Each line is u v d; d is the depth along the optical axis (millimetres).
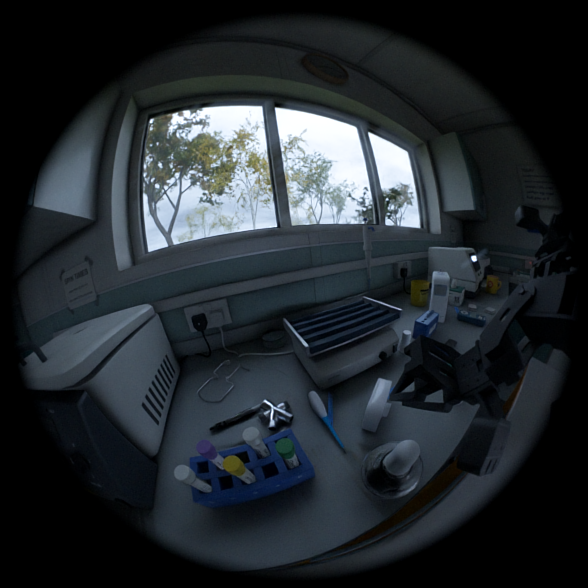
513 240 715
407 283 878
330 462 174
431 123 790
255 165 4967
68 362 73
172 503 80
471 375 92
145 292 425
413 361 125
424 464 121
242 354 482
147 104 245
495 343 69
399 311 380
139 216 450
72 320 287
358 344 361
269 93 457
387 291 812
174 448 184
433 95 424
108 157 228
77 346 105
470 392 83
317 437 223
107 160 231
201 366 449
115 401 125
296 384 359
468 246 1281
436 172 873
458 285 635
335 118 653
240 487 113
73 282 275
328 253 649
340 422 245
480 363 90
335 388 329
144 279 415
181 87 253
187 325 505
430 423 182
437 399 222
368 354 347
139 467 93
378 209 876
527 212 77
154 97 230
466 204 754
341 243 660
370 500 100
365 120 685
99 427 74
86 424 57
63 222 152
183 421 251
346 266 674
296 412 282
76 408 56
